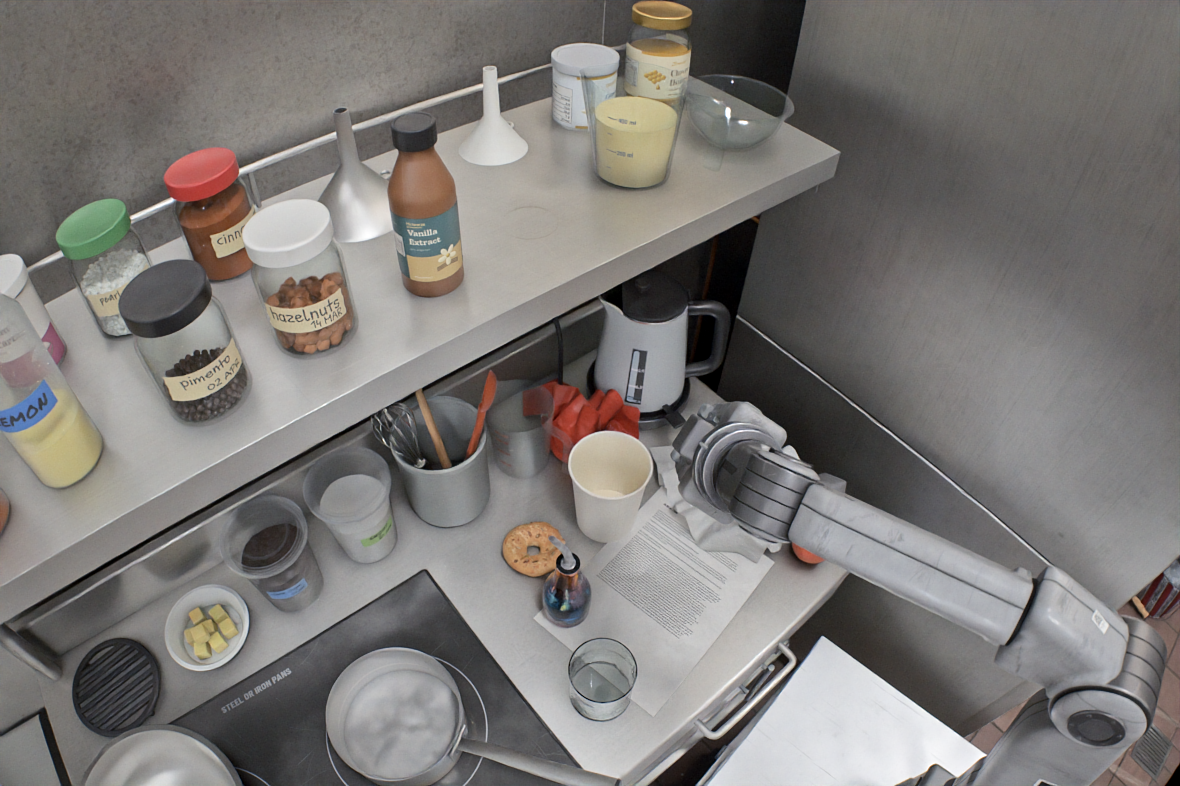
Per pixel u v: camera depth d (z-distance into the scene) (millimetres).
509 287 584
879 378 1041
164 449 456
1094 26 551
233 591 888
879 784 833
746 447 466
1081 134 624
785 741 884
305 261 462
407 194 502
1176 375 636
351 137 597
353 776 756
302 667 848
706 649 893
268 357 521
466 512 994
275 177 732
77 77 514
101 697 768
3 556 383
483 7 768
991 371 865
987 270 806
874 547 361
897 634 1265
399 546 988
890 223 899
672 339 1047
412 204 505
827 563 985
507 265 605
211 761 640
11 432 374
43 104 504
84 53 506
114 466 443
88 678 783
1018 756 369
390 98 768
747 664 879
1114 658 290
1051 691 319
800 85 908
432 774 727
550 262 609
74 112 532
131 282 423
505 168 718
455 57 789
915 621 1206
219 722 783
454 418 1010
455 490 941
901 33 747
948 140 769
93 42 506
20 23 443
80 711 748
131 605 866
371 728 795
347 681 786
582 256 616
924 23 715
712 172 727
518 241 629
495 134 717
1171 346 630
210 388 452
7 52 450
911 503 1096
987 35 659
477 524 1019
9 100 477
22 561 382
